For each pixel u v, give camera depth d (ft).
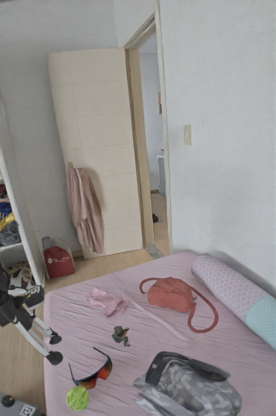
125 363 2.535
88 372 2.449
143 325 3.075
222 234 3.868
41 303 1.734
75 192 6.863
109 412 1.997
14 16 5.421
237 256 3.603
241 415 1.819
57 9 5.788
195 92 3.720
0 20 5.309
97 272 7.372
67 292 3.854
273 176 2.656
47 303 3.632
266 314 2.513
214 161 3.667
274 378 2.121
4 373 4.083
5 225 5.861
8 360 4.396
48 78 6.356
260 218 2.993
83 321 3.213
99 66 6.182
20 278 6.936
